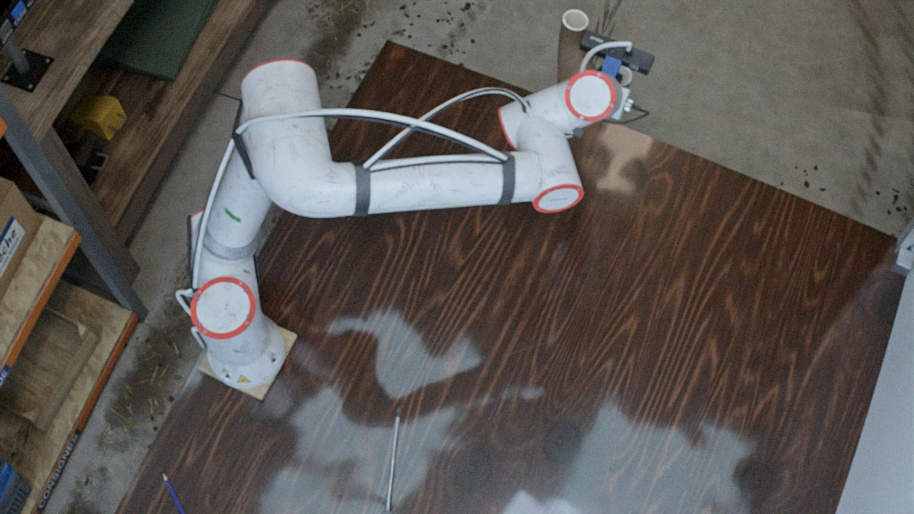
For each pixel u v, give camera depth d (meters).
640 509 1.877
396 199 1.545
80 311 2.843
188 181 3.133
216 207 1.767
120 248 2.842
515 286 2.066
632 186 2.160
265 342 1.904
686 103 3.245
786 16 3.401
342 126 2.224
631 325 2.030
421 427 1.946
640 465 1.912
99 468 2.752
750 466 1.908
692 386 1.977
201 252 1.845
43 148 2.302
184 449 1.925
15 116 2.007
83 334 2.703
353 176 1.520
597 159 2.187
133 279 2.982
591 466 1.912
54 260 2.356
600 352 2.007
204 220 1.698
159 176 2.957
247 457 1.920
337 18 3.389
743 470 1.905
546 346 2.013
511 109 1.675
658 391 1.973
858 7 3.426
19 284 2.330
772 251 2.097
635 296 2.056
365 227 2.122
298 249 2.101
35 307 2.332
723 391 1.972
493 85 2.266
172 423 1.946
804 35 3.367
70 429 2.696
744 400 1.963
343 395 1.972
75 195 2.514
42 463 2.653
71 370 2.698
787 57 3.327
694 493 1.888
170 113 2.951
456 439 1.936
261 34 3.366
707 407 1.958
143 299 2.968
